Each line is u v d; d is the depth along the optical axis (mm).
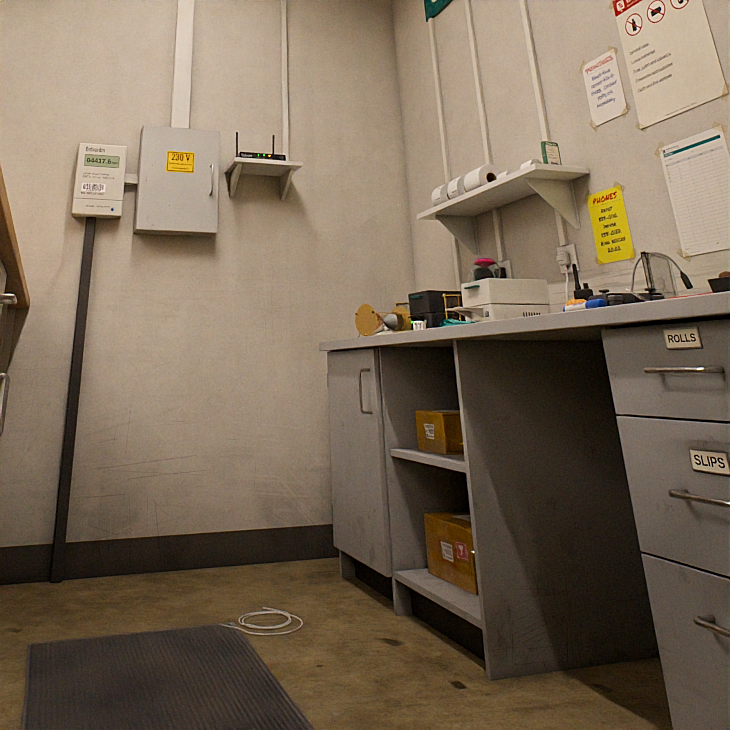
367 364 2385
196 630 1940
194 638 1881
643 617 1774
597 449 1911
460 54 3086
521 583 1723
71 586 2379
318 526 2746
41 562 2455
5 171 2927
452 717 1451
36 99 3081
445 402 2345
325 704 1513
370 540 2227
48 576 2445
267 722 1424
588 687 1583
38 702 1521
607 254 2128
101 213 2899
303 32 3608
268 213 3181
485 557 1722
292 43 3564
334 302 3109
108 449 2645
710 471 1128
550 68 2484
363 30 3720
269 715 1453
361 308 2435
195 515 2643
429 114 3298
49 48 3188
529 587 1724
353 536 2346
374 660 1742
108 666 1706
